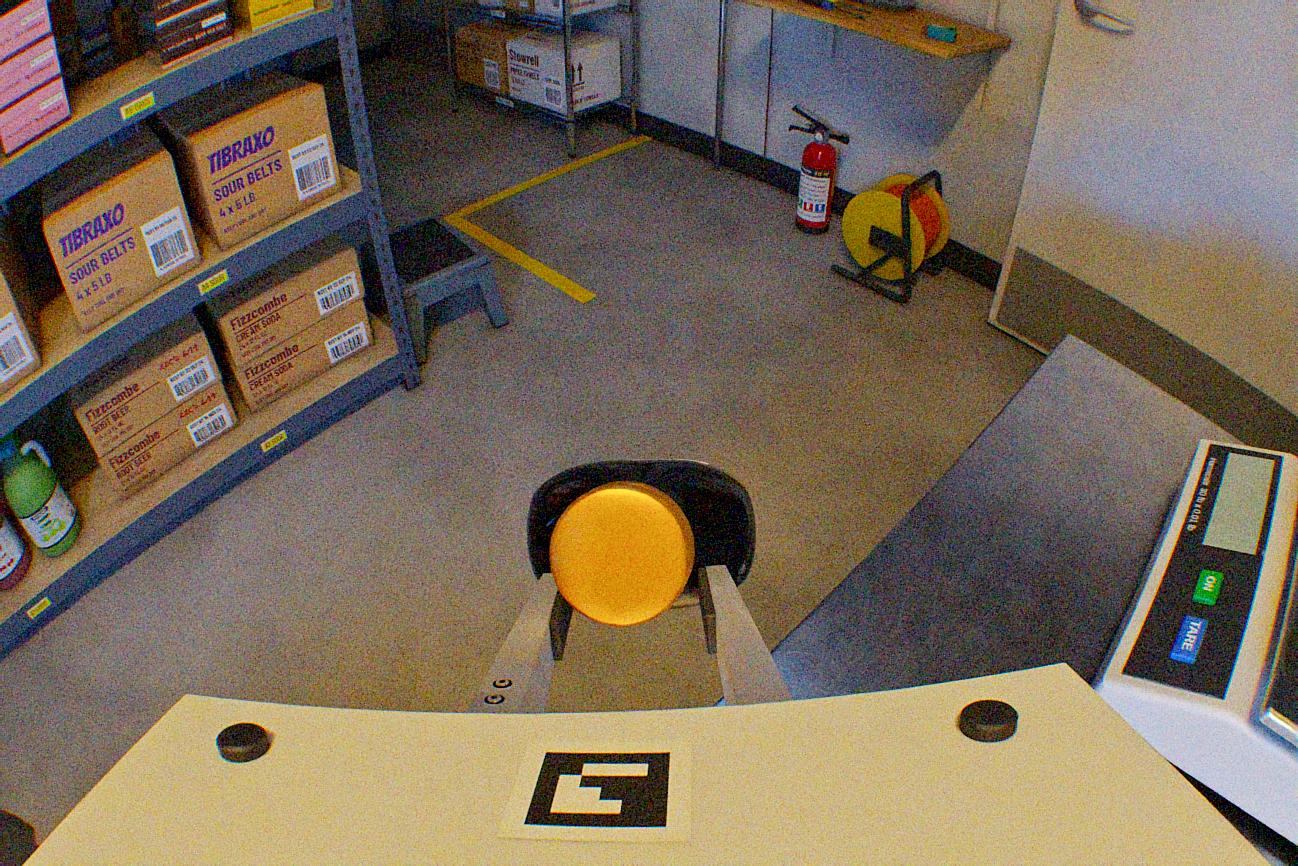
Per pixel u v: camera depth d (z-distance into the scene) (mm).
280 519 1571
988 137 1977
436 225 2023
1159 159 1469
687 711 78
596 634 1411
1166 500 505
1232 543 396
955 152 2086
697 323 2075
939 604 447
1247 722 298
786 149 2540
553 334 2034
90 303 1129
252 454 1589
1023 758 63
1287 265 1330
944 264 2332
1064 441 547
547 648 164
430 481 1664
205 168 1196
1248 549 386
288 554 1505
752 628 159
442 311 2111
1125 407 578
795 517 1615
